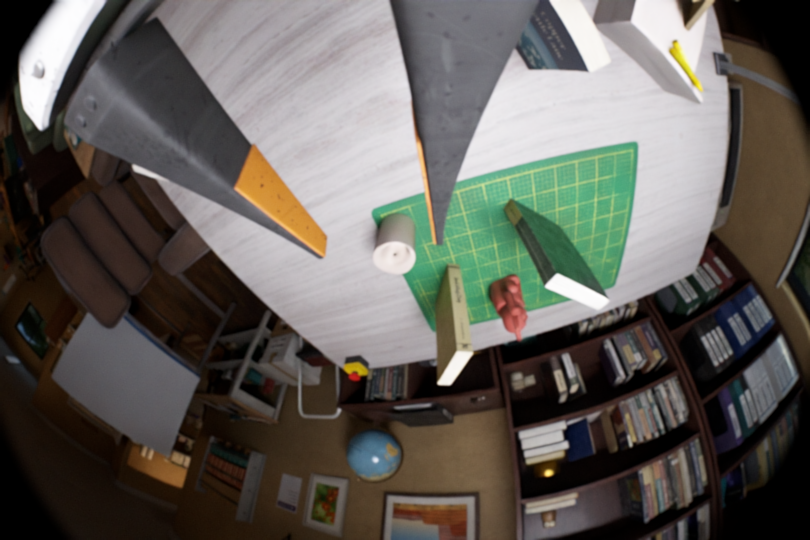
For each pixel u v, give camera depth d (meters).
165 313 2.518
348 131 0.396
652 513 0.290
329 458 1.385
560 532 0.564
